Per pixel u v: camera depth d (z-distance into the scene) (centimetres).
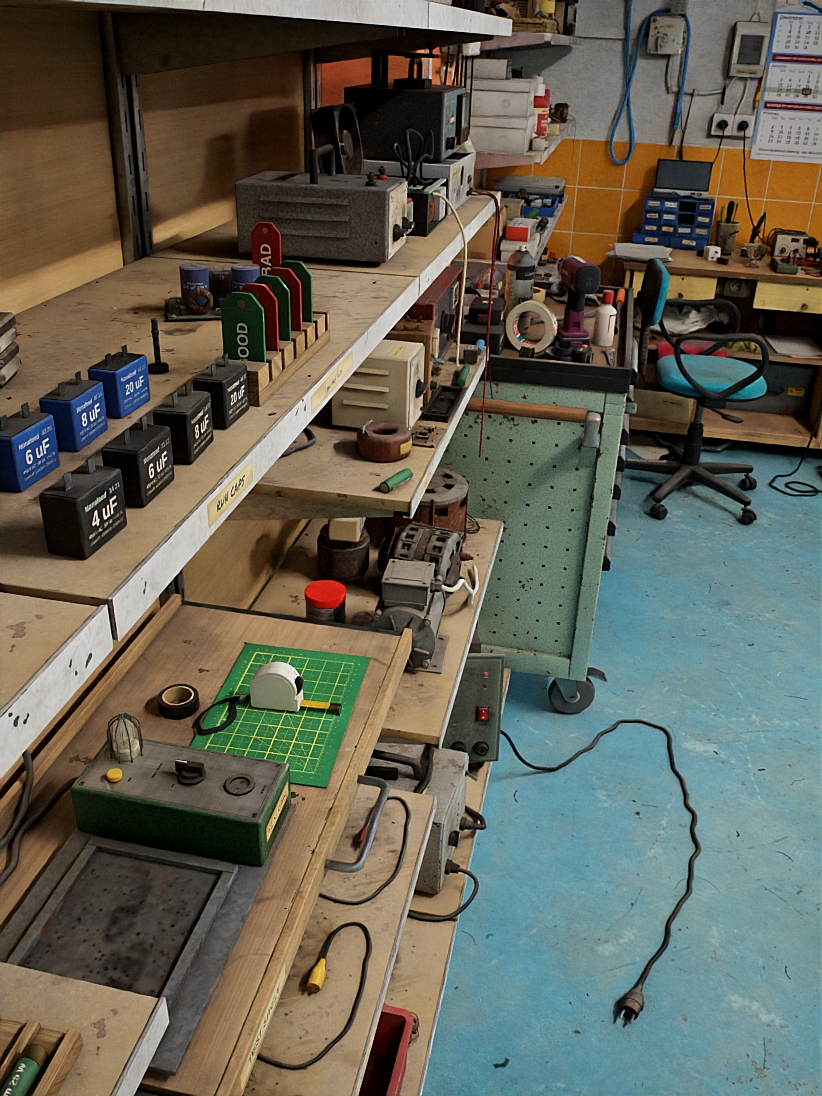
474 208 170.0
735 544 345.1
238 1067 80.9
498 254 300.4
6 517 58.4
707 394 336.7
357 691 127.9
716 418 423.4
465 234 152.4
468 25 131.7
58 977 65.9
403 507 136.1
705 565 330.4
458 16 123.7
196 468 65.8
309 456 148.7
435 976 161.6
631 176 424.9
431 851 170.7
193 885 96.5
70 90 107.0
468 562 205.1
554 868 207.3
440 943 167.6
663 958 187.4
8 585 51.6
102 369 72.1
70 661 46.8
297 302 84.8
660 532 351.6
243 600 186.8
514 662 243.9
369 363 151.8
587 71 409.7
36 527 57.4
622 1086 163.6
